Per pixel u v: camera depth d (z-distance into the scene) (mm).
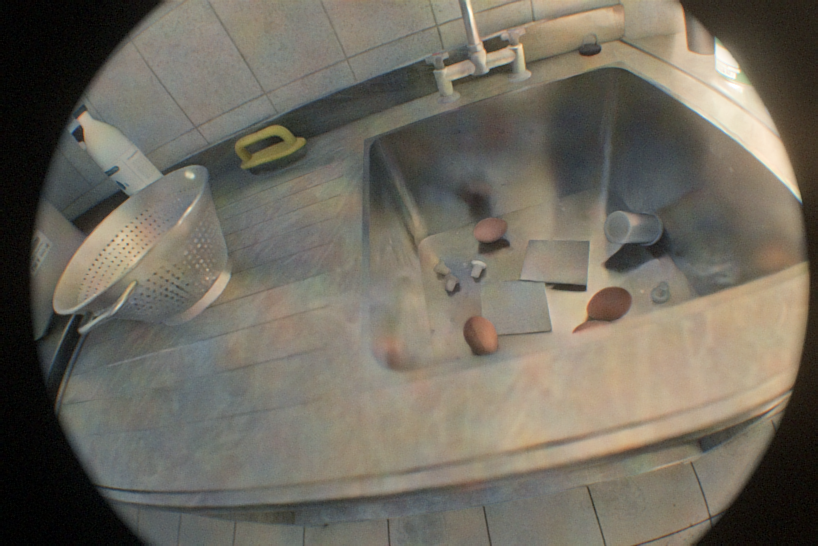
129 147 632
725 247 455
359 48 660
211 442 328
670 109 479
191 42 598
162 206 528
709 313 258
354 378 327
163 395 392
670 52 576
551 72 622
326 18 608
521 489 763
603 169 756
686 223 538
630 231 588
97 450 366
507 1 611
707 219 480
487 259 764
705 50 530
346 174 596
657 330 265
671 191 554
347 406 310
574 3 615
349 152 651
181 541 1079
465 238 828
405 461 263
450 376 298
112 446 363
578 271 654
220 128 752
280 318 412
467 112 634
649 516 774
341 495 253
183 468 316
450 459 254
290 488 267
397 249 615
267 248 523
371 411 300
